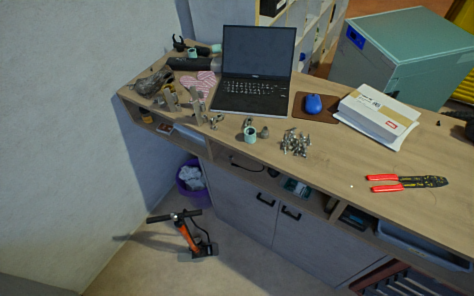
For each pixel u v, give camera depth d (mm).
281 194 958
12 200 973
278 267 1534
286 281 1484
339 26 3028
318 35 2462
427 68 1426
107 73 1115
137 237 1699
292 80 1098
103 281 1538
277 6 1256
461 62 1459
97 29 1003
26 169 974
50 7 841
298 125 928
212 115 987
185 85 1109
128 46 1154
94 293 1500
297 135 898
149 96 1067
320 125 922
